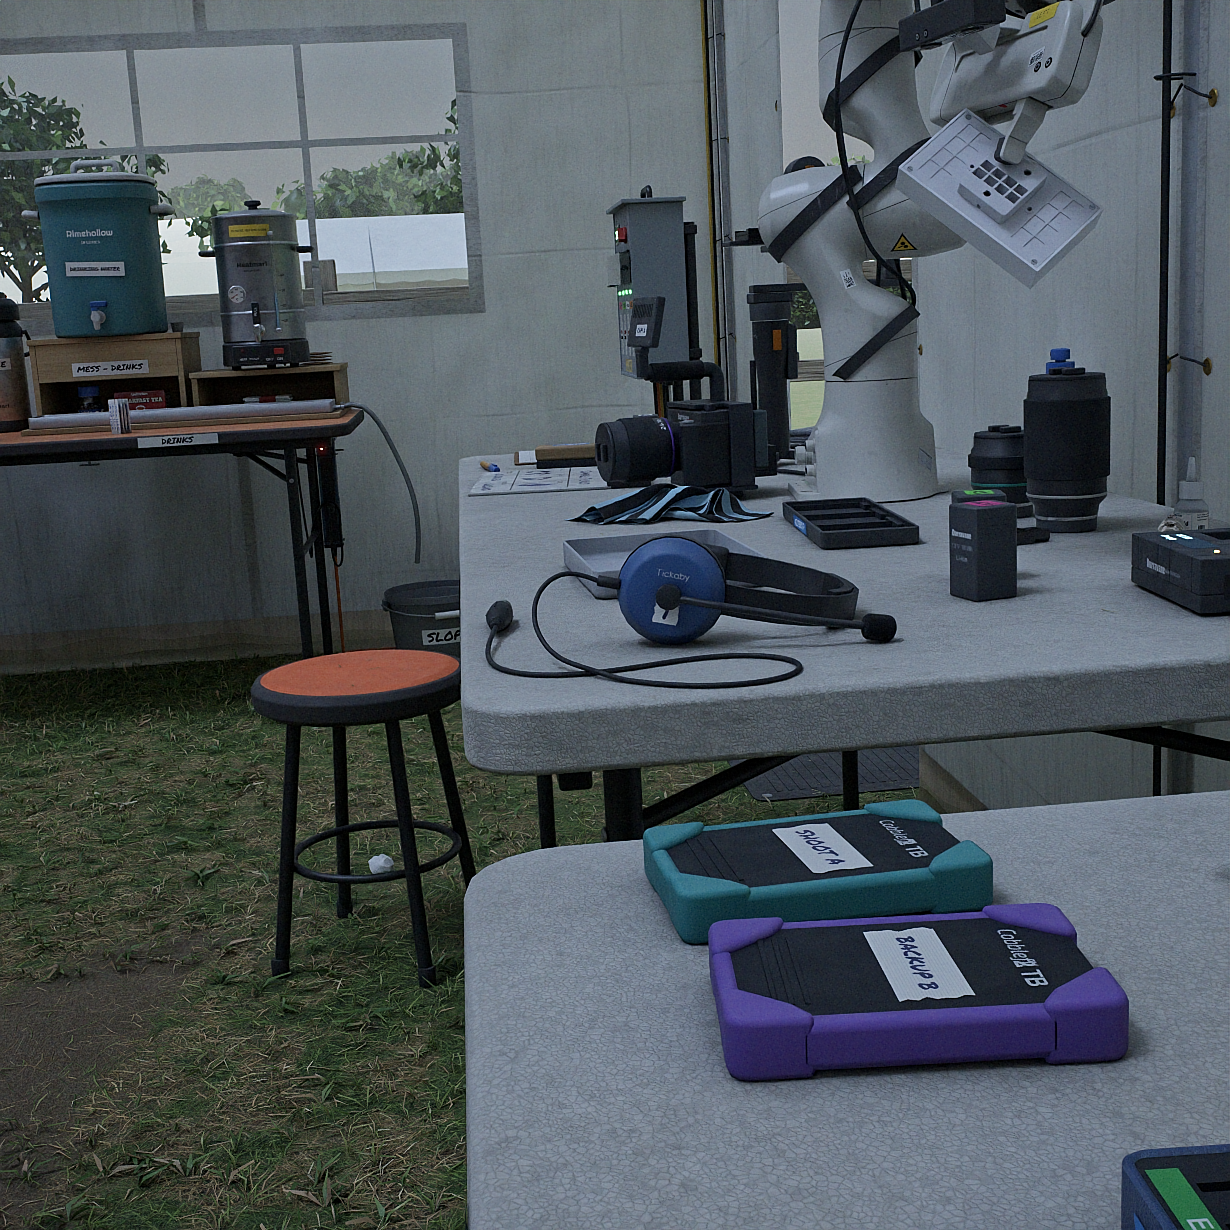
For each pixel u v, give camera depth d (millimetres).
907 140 1747
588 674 1015
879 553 1447
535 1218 406
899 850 612
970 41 1273
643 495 1777
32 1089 2062
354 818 3132
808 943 528
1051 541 1465
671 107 4586
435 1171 1811
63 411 4396
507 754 950
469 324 4634
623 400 4725
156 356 4178
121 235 4088
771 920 542
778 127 3883
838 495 1823
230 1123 1946
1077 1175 413
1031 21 1236
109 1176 1838
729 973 505
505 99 4530
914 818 647
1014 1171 417
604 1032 510
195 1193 1791
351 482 4683
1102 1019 468
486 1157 437
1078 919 581
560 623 1195
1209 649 999
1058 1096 454
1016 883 620
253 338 4158
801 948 524
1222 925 569
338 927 2565
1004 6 1205
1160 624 1081
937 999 481
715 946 524
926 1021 468
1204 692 985
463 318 4629
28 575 4636
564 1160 434
